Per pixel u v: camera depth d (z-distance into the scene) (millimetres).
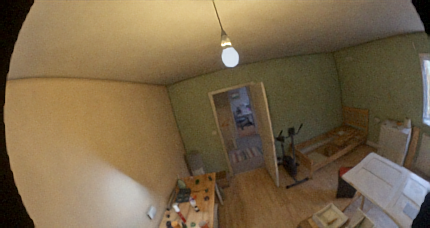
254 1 591
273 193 2163
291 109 2910
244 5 626
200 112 2874
